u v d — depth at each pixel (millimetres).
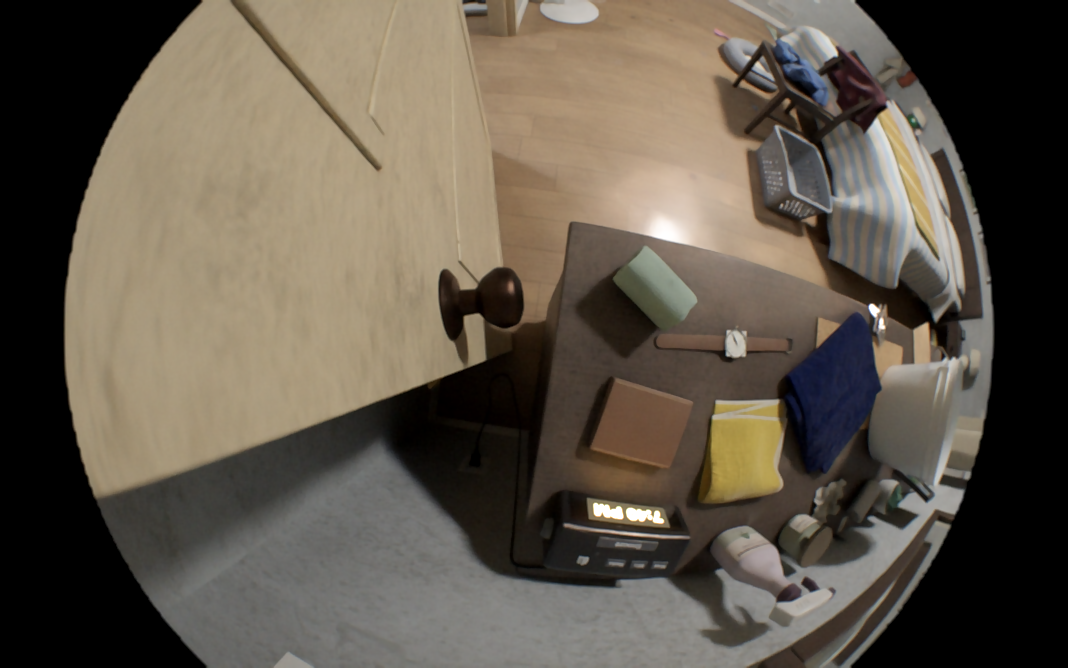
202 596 101
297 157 77
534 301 1206
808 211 1080
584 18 1241
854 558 252
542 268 1210
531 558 371
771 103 938
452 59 356
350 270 117
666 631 254
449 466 751
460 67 449
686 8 1275
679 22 1266
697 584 347
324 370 93
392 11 127
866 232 854
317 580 258
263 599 175
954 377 127
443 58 305
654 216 1215
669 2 1277
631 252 384
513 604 314
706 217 1214
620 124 1231
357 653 169
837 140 932
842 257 1072
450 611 281
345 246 113
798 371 360
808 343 378
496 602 314
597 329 381
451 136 351
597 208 1217
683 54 1251
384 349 143
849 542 315
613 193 1219
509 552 436
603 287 383
